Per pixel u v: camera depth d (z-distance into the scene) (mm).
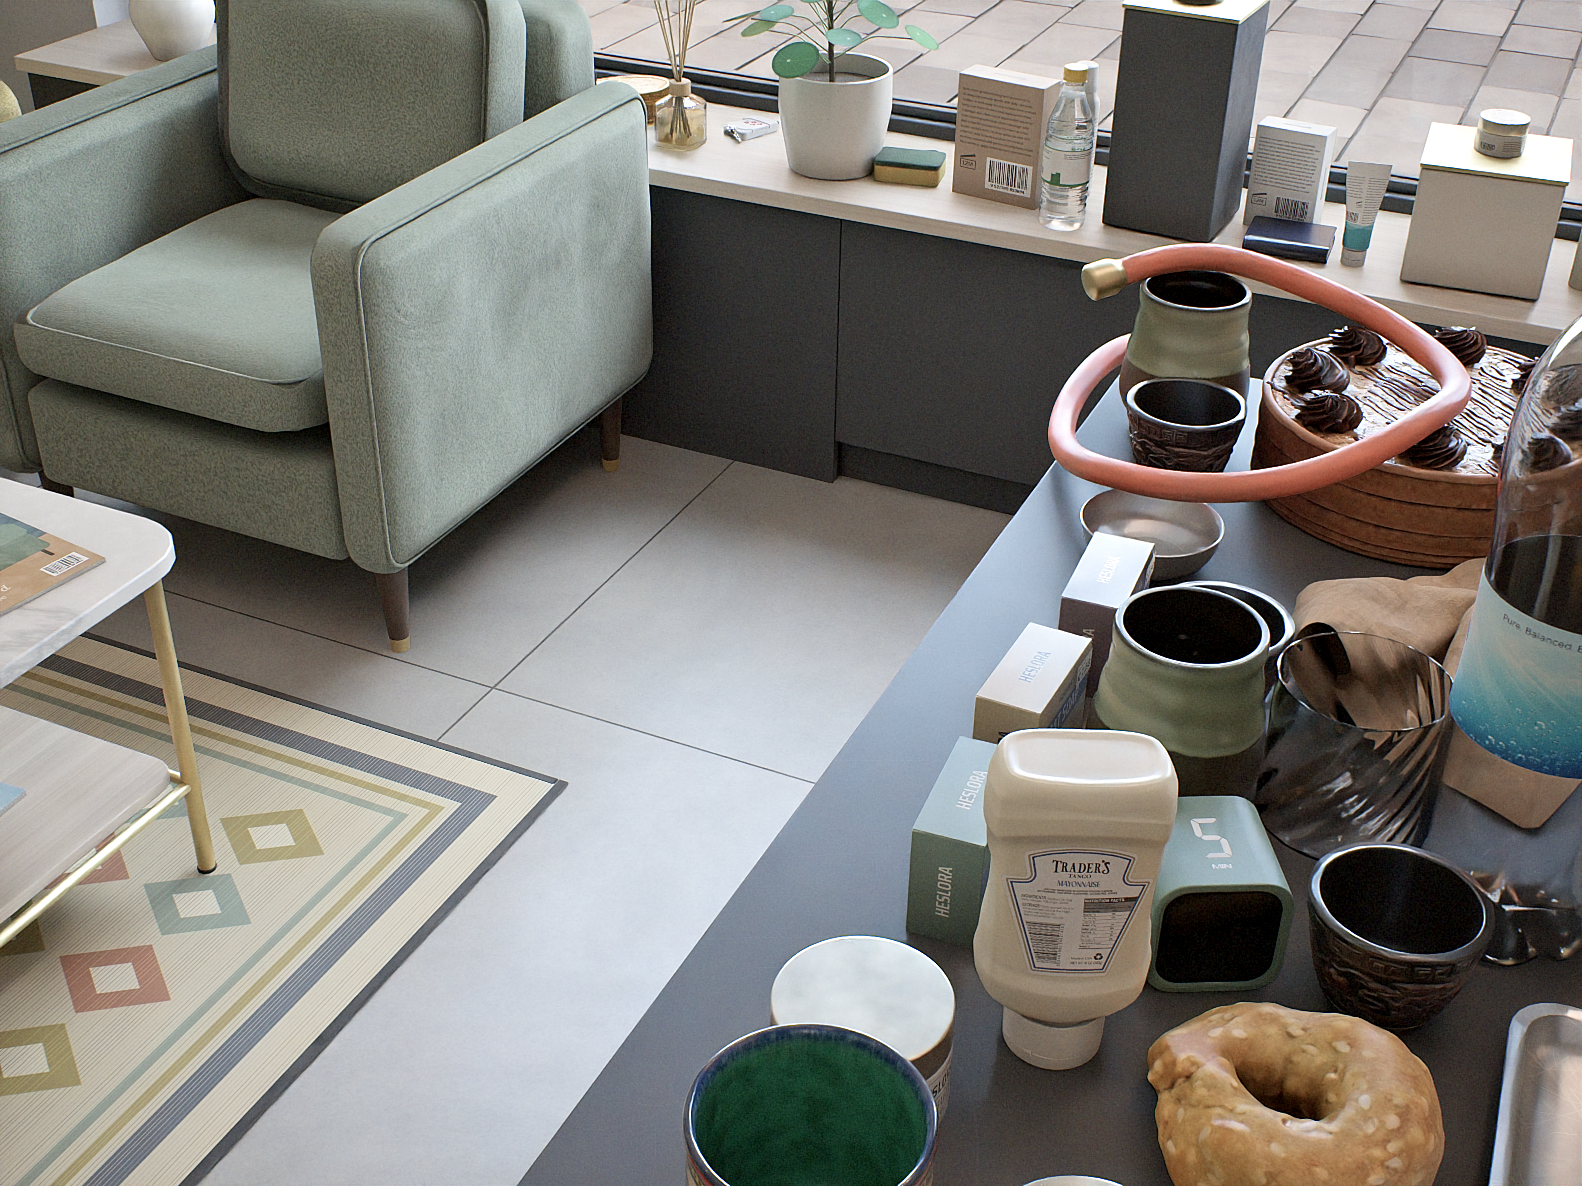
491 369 2380
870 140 2642
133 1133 1744
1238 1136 682
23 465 2512
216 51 2682
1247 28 2363
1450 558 1102
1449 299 2335
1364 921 812
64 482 2500
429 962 1952
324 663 2420
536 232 2391
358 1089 1801
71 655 2417
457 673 2405
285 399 2219
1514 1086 731
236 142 2590
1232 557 1117
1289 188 2490
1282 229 2466
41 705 2322
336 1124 1763
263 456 2315
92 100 2482
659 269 2804
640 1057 765
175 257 2460
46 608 1740
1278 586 1090
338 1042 1853
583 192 2478
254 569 2615
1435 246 2336
